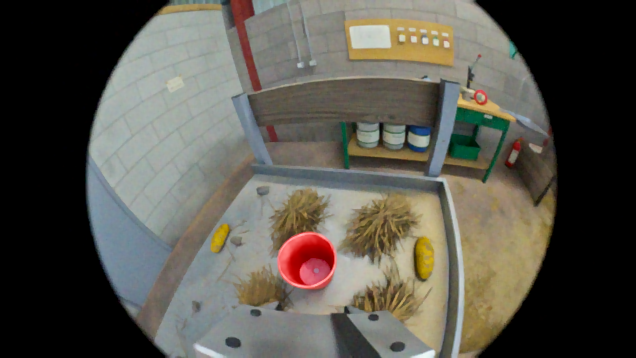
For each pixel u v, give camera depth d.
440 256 0.289
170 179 1.303
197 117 1.534
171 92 1.097
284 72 1.815
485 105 0.898
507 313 0.335
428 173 0.431
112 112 0.509
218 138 1.914
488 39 0.636
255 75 1.925
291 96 0.447
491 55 0.745
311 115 0.475
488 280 0.616
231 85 1.914
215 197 1.865
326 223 0.427
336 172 0.513
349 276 0.311
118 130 0.625
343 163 1.938
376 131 1.631
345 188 0.512
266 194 0.550
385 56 1.344
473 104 0.900
